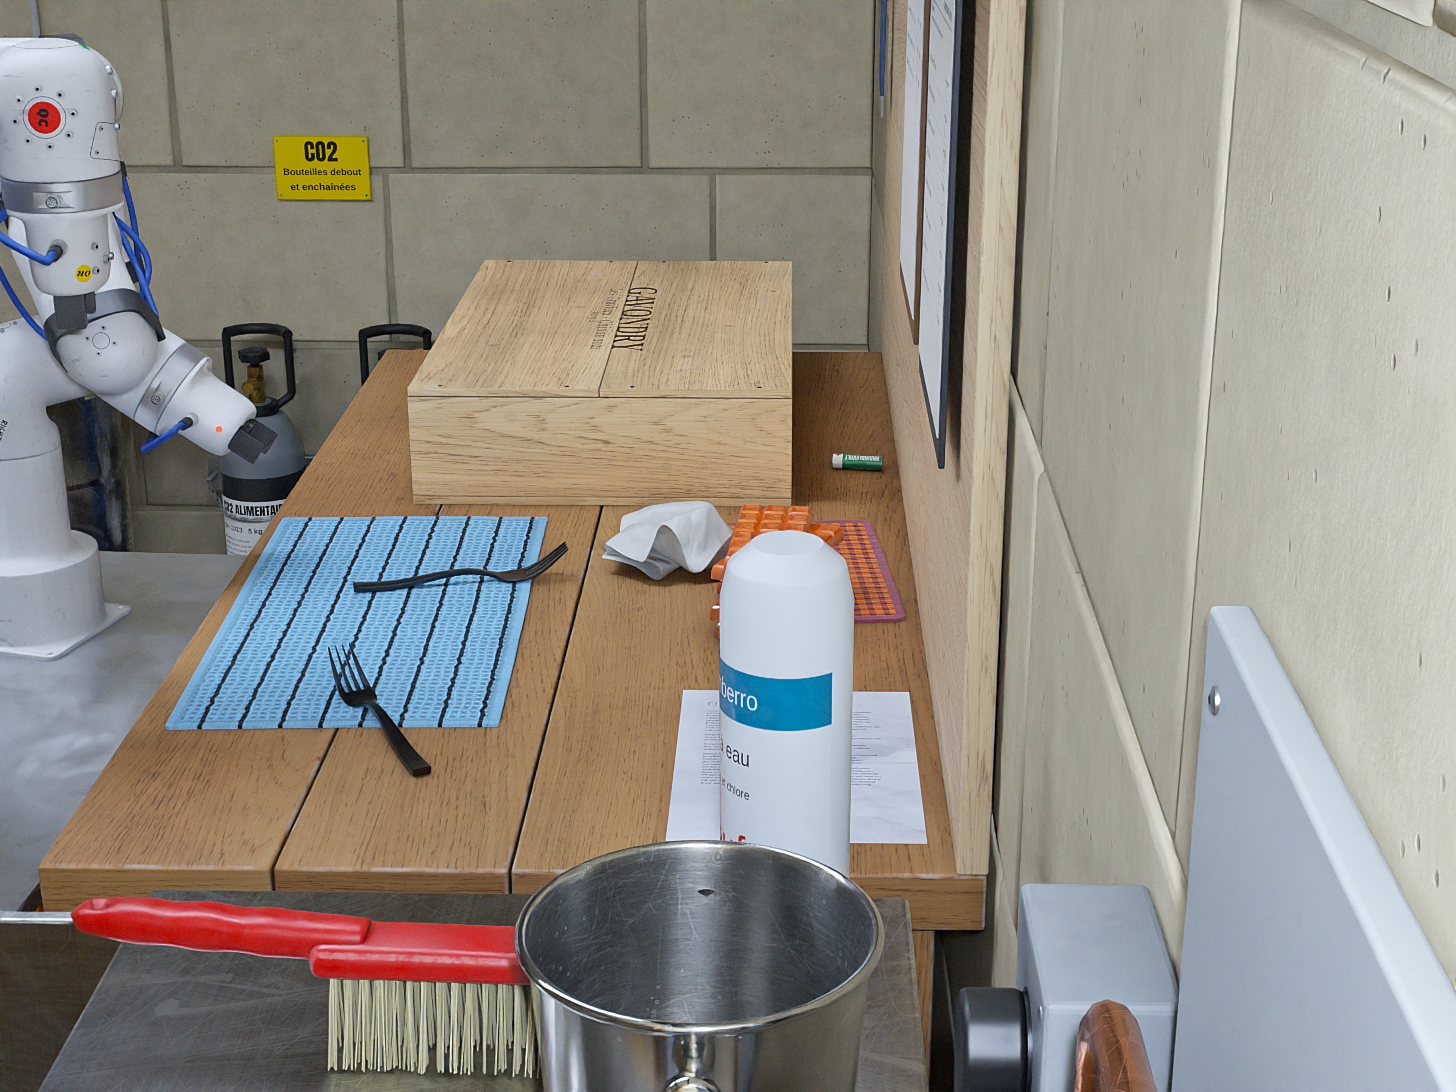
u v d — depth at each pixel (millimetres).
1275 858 511
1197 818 609
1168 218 749
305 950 1054
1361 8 513
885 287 2427
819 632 1066
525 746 1528
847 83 3453
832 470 2110
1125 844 833
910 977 1139
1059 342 1053
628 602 1785
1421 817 445
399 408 2311
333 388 3651
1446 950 427
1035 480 1150
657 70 3454
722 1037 832
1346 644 506
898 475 2095
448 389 1979
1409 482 456
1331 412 521
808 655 1068
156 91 3488
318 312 3606
